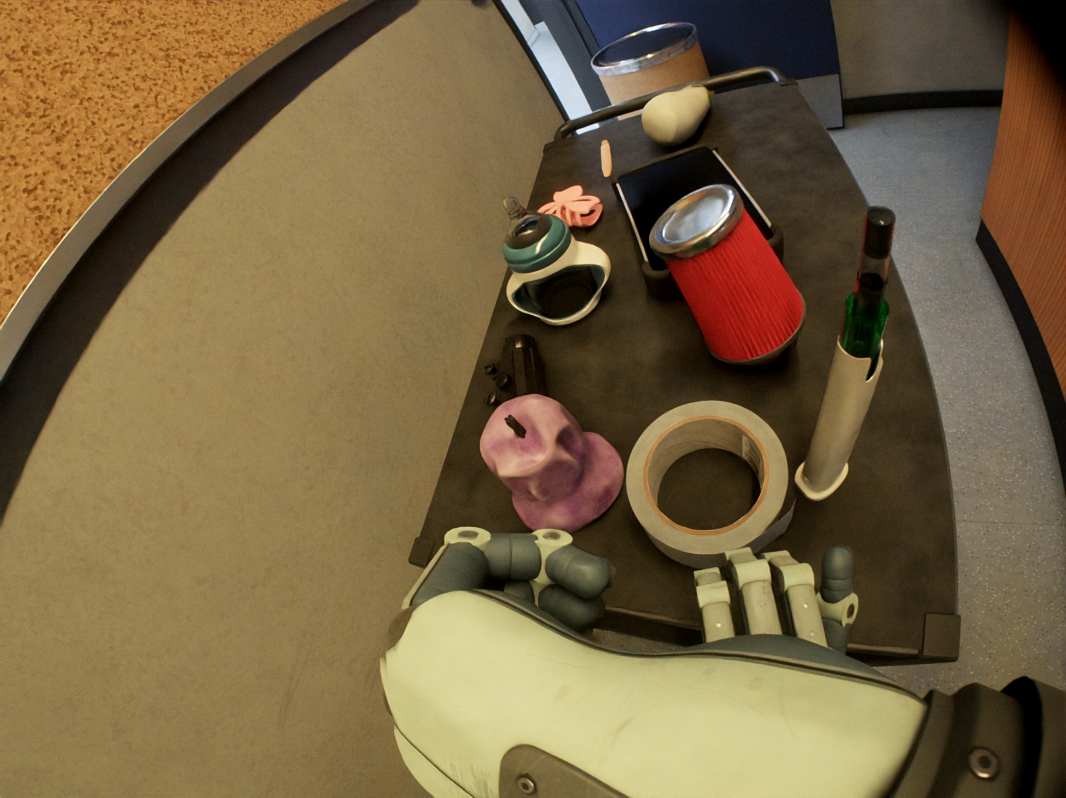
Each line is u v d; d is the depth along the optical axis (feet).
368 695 1.491
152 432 0.935
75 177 0.678
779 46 2.944
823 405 0.539
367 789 1.475
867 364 0.399
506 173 2.181
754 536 0.679
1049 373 1.242
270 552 1.200
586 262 1.231
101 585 0.826
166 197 0.897
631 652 0.179
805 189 1.002
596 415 1.199
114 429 0.860
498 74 2.145
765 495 0.695
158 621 0.933
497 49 2.149
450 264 1.806
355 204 1.390
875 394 0.700
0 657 0.614
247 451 1.143
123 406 0.875
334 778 1.350
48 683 0.693
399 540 1.611
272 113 1.095
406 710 0.222
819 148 1.005
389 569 1.573
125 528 0.881
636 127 1.731
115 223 0.808
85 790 0.704
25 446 0.696
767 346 0.797
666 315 1.186
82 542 0.797
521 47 2.418
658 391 1.102
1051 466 1.216
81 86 0.624
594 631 3.300
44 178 0.622
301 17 1.058
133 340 0.883
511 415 0.852
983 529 1.558
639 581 0.917
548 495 0.946
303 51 1.137
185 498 1.005
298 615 1.270
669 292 1.158
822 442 0.592
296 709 1.246
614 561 0.979
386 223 1.508
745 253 0.691
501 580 0.384
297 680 1.256
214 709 1.030
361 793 1.449
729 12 2.892
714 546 0.723
